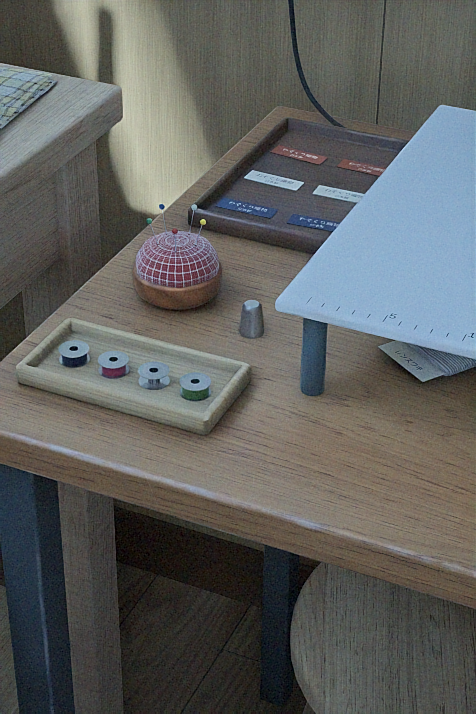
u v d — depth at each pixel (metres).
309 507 0.821
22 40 1.522
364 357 0.955
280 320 0.994
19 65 1.540
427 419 0.896
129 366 0.933
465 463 0.858
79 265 1.242
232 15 1.400
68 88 1.186
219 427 0.886
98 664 1.504
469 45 1.312
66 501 1.386
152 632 1.768
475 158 1.044
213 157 1.495
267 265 1.059
